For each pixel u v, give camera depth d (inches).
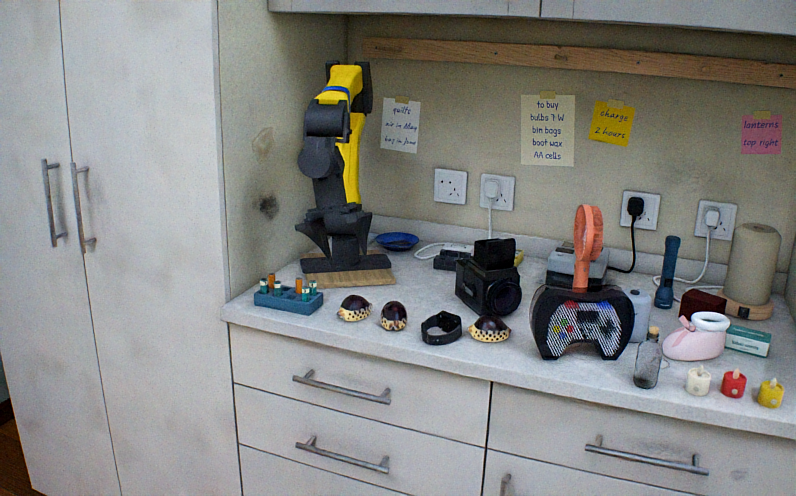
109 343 58.37
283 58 54.42
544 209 61.96
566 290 43.43
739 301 50.49
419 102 63.71
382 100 65.13
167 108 48.57
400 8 47.06
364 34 63.94
